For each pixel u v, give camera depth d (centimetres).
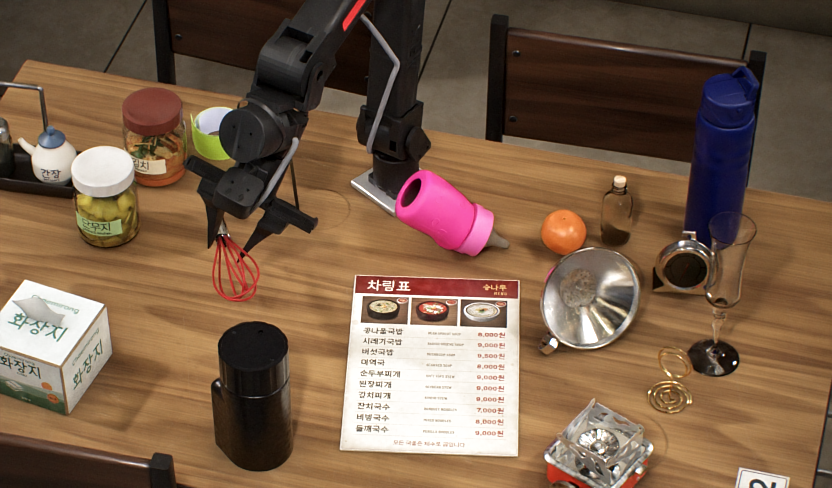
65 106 303.1
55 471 242.0
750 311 271.6
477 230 275.0
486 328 269.8
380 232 283.2
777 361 265.3
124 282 277.3
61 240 283.2
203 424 259.5
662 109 294.8
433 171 291.7
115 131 298.9
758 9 429.3
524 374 264.5
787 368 264.4
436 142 296.0
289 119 250.1
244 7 308.7
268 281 277.0
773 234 281.7
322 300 274.3
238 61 316.1
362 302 273.5
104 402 262.3
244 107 245.4
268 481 252.9
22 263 280.2
